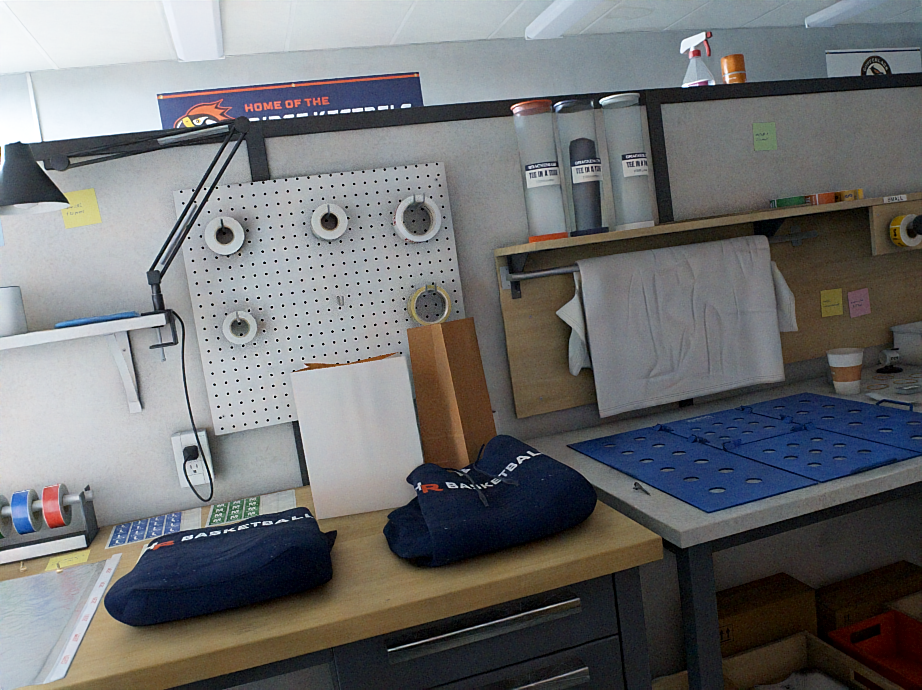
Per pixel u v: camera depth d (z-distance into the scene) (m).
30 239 1.581
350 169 1.758
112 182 1.618
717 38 5.004
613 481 1.478
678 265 1.891
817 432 1.592
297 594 1.143
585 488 1.240
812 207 1.777
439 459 1.570
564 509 1.211
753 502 1.256
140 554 1.424
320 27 3.911
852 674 1.760
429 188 1.781
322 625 1.032
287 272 1.704
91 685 0.952
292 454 1.767
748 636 1.886
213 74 4.148
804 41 5.198
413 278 1.786
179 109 4.110
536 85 4.673
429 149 1.807
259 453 1.745
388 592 1.107
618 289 1.850
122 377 1.604
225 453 1.724
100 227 1.618
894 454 1.377
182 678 0.984
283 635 1.018
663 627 2.082
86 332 1.416
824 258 2.118
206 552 1.168
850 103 2.137
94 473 1.648
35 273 1.588
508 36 4.551
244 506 1.659
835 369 1.900
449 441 1.564
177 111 4.108
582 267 1.824
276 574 1.088
